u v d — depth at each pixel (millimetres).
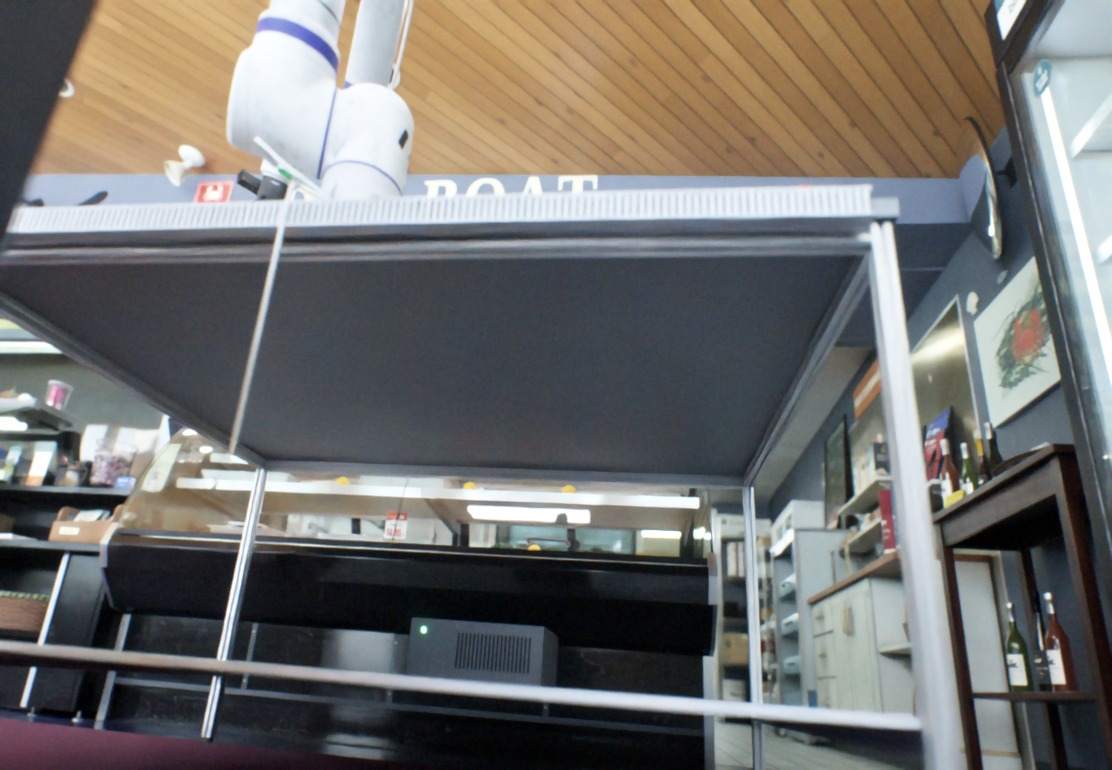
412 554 2343
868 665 3599
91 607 2519
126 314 1426
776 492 8202
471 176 3810
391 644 2453
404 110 1283
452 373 1580
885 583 3622
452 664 1491
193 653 2539
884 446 4314
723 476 2139
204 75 3367
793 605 5739
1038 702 2487
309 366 1604
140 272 1264
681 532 3025
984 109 2999
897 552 3206
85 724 2336
